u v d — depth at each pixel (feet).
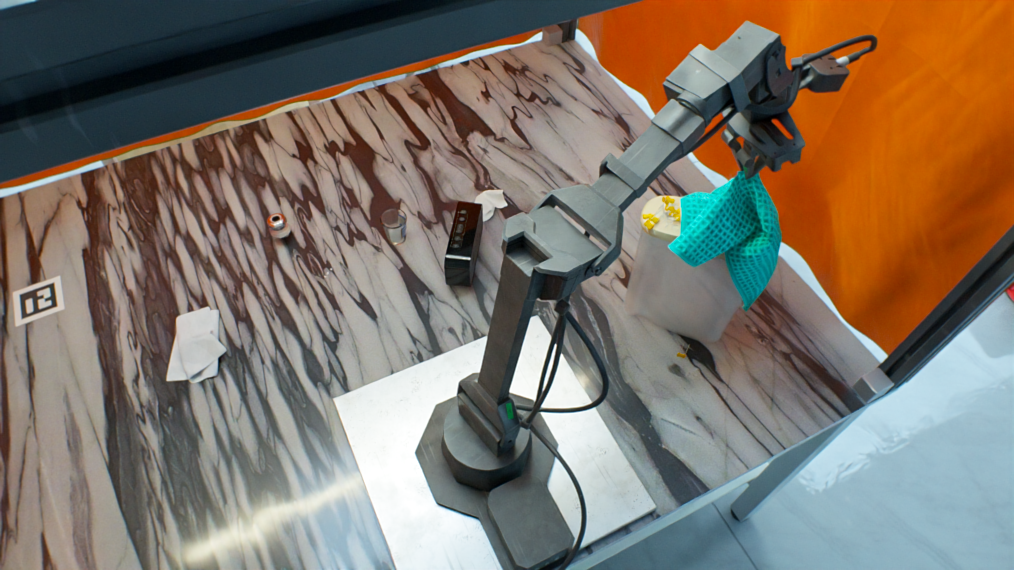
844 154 3.470
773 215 2.904
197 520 3.098
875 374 3.446
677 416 3.430
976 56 2.612
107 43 0.461
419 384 3.487
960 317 2.913
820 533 5.421
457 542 3.002
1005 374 6.319
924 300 3.288
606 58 5.133
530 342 3.644
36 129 0.483
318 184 4.437
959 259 3.025
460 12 0.574
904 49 2.940
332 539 3.051
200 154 4.614
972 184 2.807
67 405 3.450
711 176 7.939
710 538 5.400
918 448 5.866
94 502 3.143
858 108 3.272
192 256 4.061
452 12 0.570
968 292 2.865
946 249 3.060
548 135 4.739
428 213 4.281
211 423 3.396
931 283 3.212
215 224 4.219
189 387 3.519
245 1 0.484
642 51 4.779
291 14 0.537
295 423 3.399
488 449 2.990
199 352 3.547
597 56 5.275
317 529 3.078
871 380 3.425
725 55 2.268
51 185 4.431
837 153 3.501
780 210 4.013
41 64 0.451
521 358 3.583
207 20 0.481
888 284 3.416
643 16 4.593
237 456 3.290
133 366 3.594
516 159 4.588
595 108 4.924
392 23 0.555
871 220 3.402
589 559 4.571
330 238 4.151
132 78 0.505
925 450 5.854
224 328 3.745
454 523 3.054
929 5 2.759
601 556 4.583
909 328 3.440
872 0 2.949
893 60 3.007
